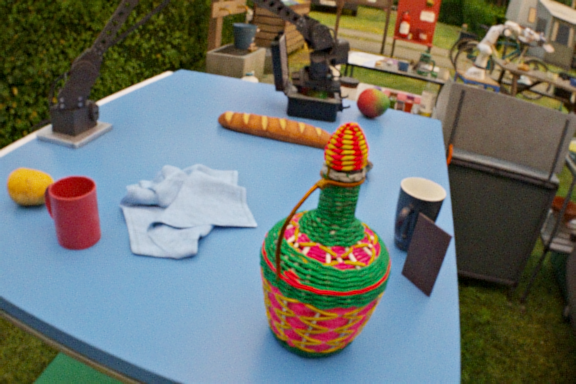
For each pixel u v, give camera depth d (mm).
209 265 693
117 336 532
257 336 573
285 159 1086
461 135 1827
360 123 1406
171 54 4369
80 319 543
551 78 4560
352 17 14417
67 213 635
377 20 14697
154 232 734
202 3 4688
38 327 539
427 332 613
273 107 1437
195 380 493
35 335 573
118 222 759
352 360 554
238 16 5976
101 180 882
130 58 3709
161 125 1188
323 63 1249
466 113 1781
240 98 1483
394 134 1357
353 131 453
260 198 902
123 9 967
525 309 2041
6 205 745
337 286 463
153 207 816
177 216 781
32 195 728
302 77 1343
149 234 730
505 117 1741
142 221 767
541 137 1731
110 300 587
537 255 2506
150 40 3962
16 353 1393
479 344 1811
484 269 2084
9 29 2085
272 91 1605
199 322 581
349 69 6445
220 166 1008
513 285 2056
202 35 5056
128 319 562
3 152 941
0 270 588
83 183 698
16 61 2313
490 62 6795
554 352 1747
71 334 517
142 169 948
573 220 2207
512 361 1717
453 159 1881
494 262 2054
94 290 599
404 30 7632
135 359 504
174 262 686
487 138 1801
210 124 1235
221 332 571
